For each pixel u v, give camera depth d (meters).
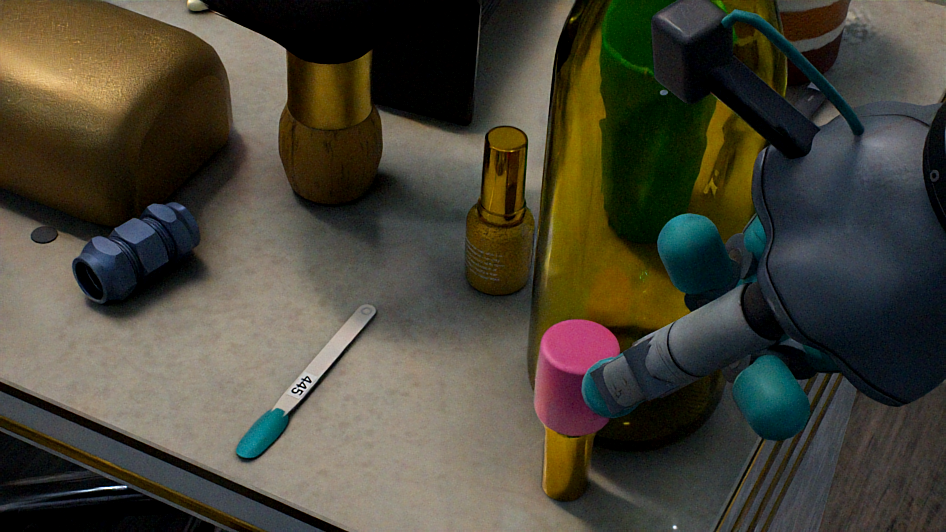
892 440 1.794
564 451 0.667
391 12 0.707
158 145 0.788
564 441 0.662
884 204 0.480
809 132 0.502
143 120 0.772
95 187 0.776
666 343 0.532
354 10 0.701
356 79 0.771
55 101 0.772
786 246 0.496
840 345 0.494
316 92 0.771
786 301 0.495
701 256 0.552
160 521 1.668
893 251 0.478
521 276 0.773
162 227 0.764
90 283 0.761
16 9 0.813
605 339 0.645
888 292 0.480
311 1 0.700
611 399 0.573
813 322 0.492
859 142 0.490
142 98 0.774
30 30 0.801
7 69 0.783
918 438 1.798
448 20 0.836
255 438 0.701
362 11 0.702
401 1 0.709
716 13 0.485
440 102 0.866
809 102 0.887
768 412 0.547
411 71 0.861
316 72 0.763
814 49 0.896
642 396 0.552
